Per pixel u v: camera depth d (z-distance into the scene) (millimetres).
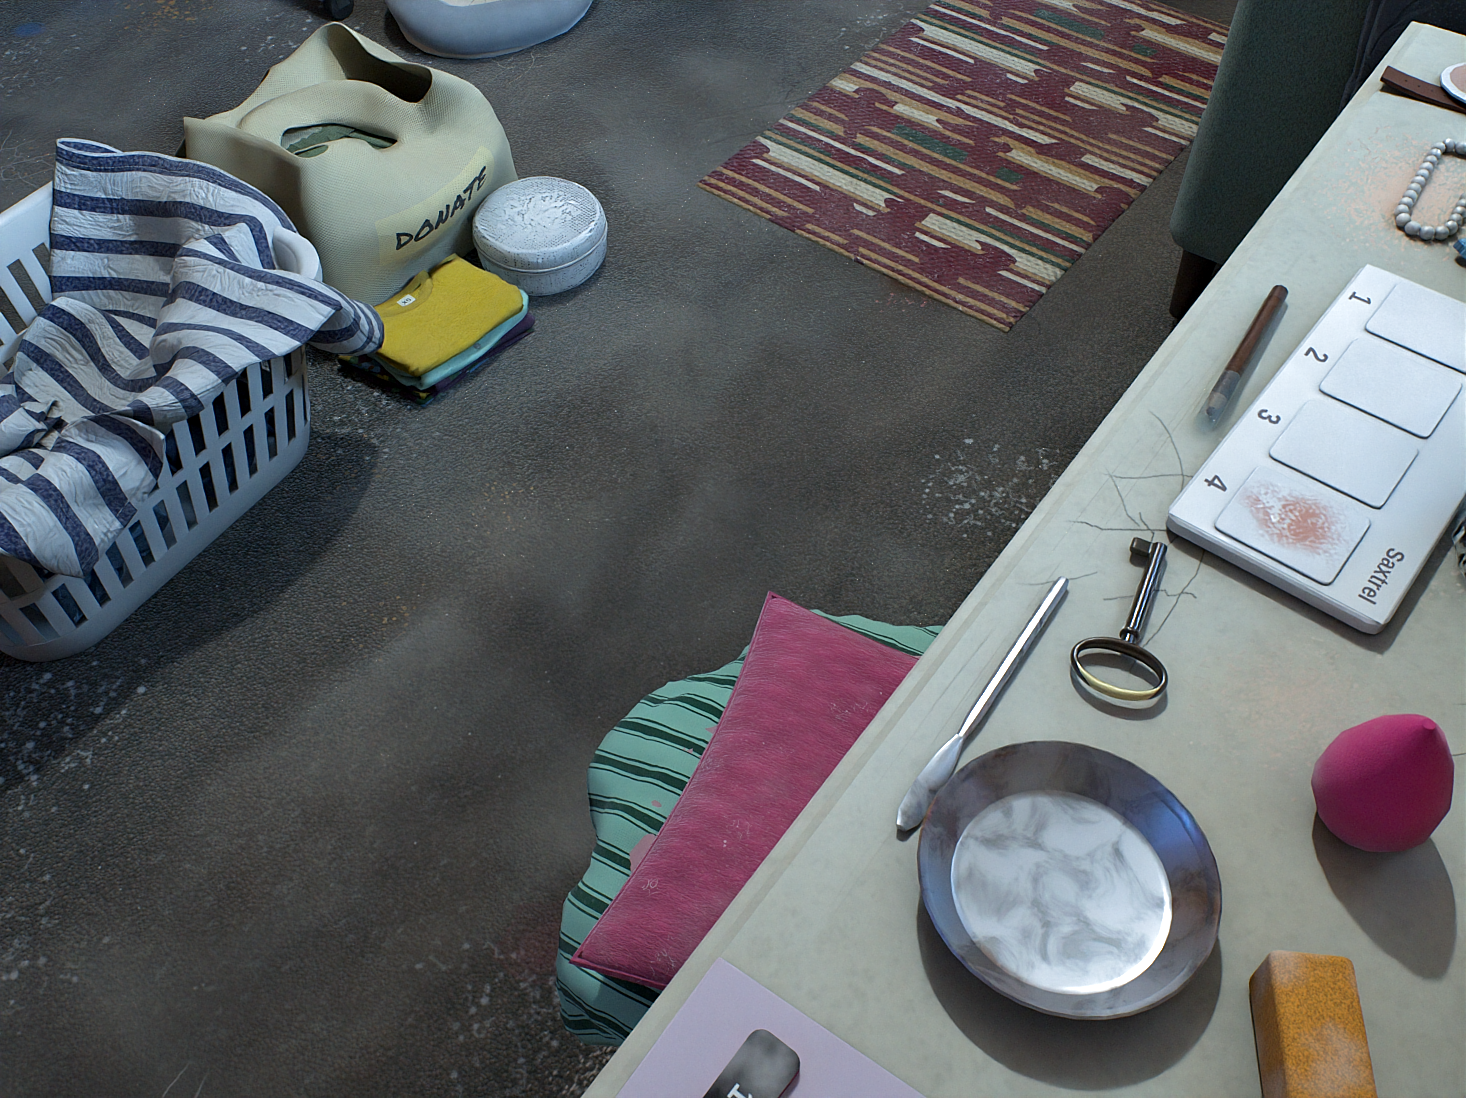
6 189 1930
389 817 1287
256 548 1501
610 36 2175
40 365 1539
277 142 1710
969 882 434
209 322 1338
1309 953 396
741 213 1876
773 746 767
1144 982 408
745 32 2178
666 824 755
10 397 1463
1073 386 1650
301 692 1379
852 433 1604
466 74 2108
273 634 1426
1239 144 1459
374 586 1465
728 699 844
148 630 1431
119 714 1364
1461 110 710
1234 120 1444
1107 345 1696
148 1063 1142
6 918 1226
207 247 1395
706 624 1428
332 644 1416
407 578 1471
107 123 2033
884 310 1743
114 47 2170
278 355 1291
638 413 1629
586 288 1778
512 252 1703
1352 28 1308
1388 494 528
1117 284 1771
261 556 1493
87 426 1238
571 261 1723
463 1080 1130
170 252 1531
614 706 1364
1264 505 525
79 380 1547
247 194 1462
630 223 1865
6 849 1270
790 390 1651
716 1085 392
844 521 1516
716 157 1961
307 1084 1129
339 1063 1140
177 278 1395
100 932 1217
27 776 1320
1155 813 442
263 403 1450
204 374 1266
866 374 1668
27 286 1793
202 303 1355
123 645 1419
